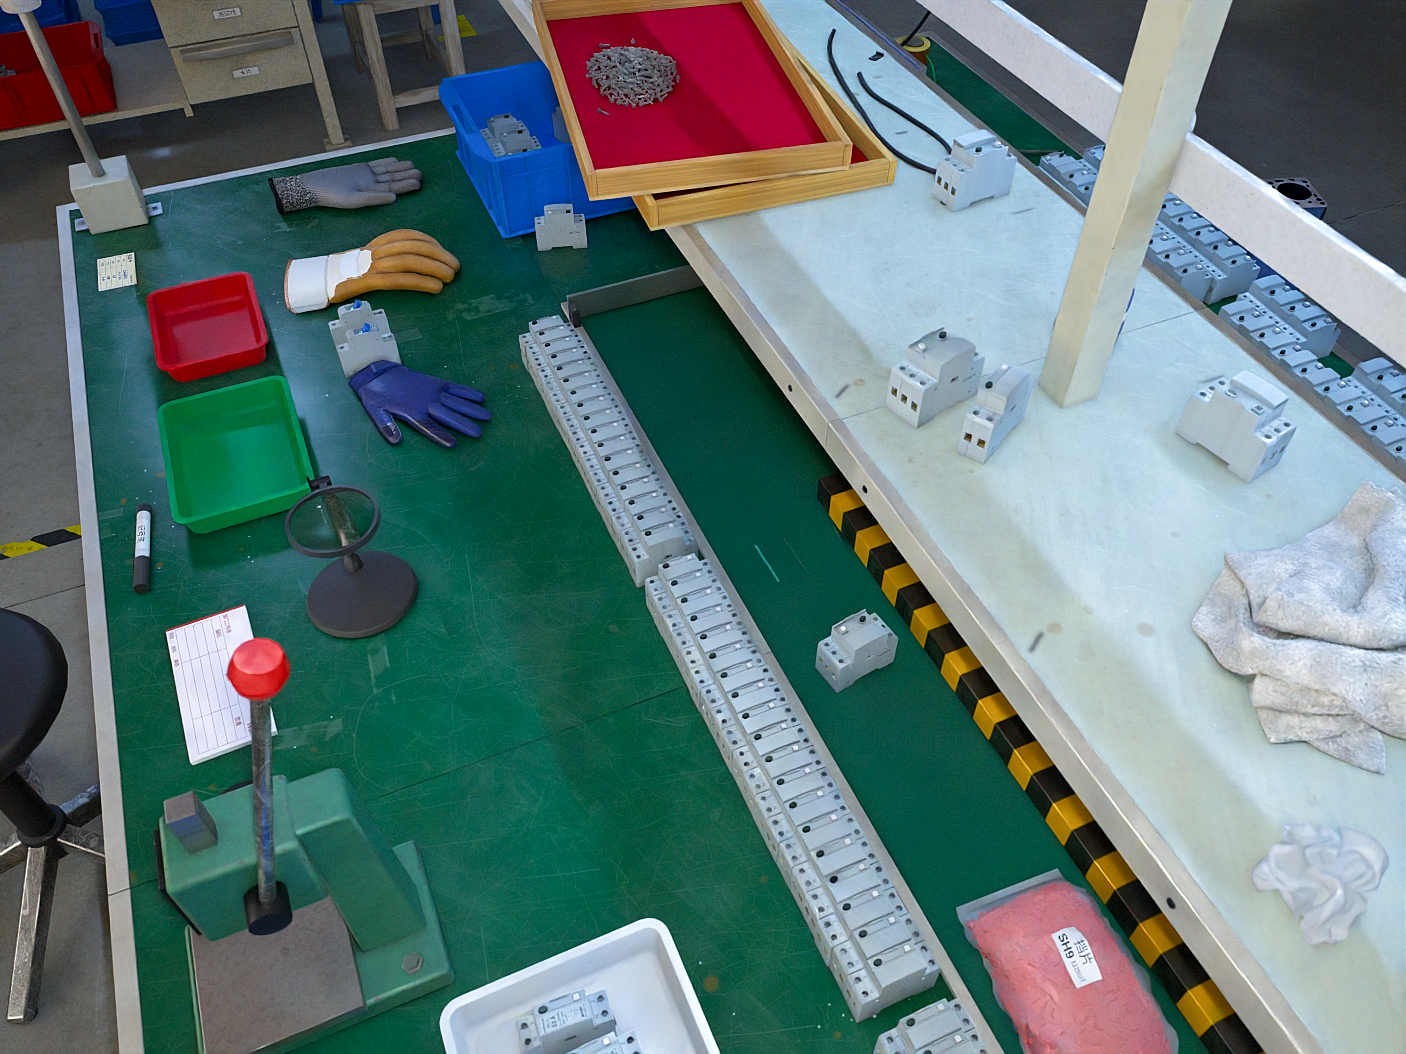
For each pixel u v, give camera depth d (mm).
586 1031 943
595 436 1406
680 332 1657
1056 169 1850
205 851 820
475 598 1314
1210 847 741
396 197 1905
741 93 1367
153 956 1029
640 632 1282
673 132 1301
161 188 1918
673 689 1229
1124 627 864
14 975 1704
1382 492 903
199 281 1671
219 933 863
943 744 1183
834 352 1091
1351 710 772
